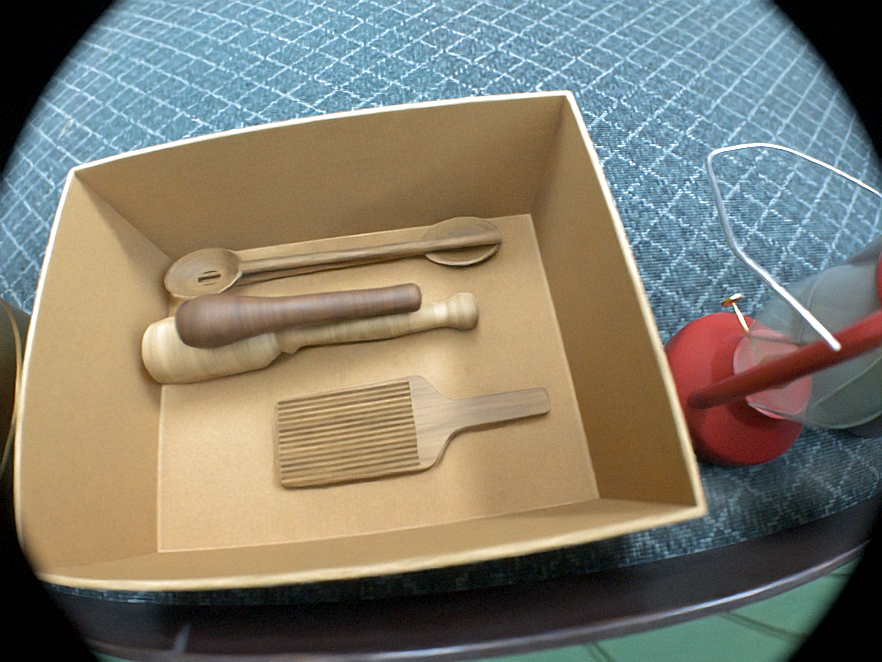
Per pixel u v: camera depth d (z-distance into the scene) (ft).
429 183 1.094
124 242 1.009
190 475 1.031
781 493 1.013
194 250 1.208
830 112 1.514
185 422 1.077
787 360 0.605
